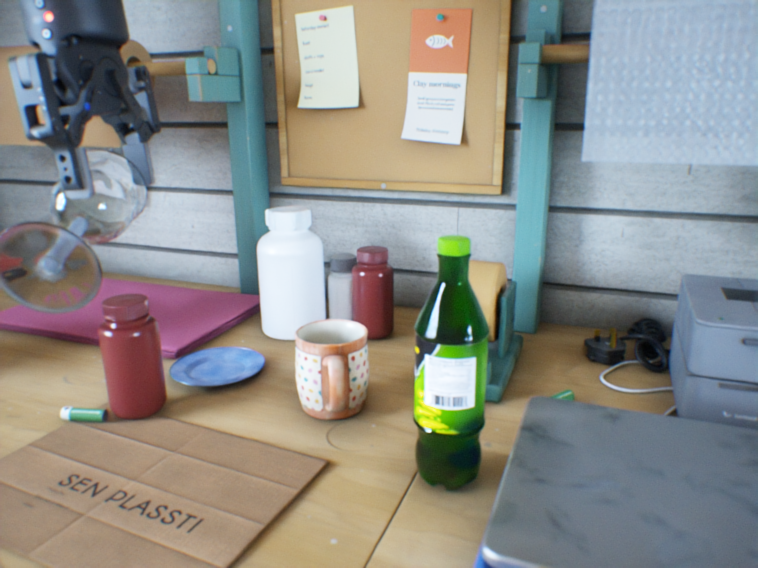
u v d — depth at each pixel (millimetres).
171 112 1115
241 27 952
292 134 1025
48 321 949
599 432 482
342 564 464
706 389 620
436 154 945
